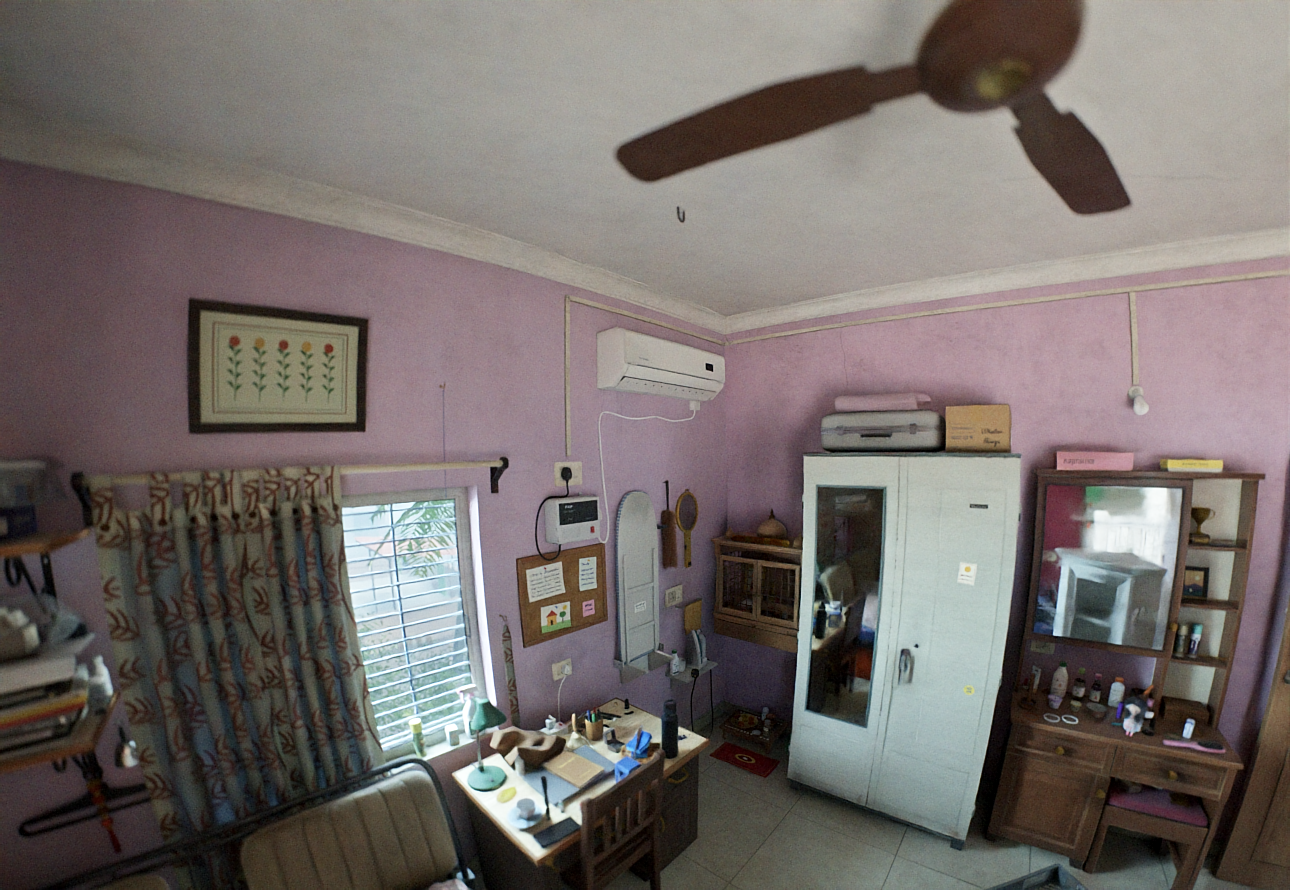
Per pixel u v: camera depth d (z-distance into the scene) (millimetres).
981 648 1684
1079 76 758
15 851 685
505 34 762
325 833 1064
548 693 2115
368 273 1421
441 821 1307
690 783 1905
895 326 2340
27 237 720
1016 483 1575
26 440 764
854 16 715
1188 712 1403
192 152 915
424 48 768
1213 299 1358
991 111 502
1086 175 618
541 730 1953
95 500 835
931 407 2115
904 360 2329
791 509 2881
